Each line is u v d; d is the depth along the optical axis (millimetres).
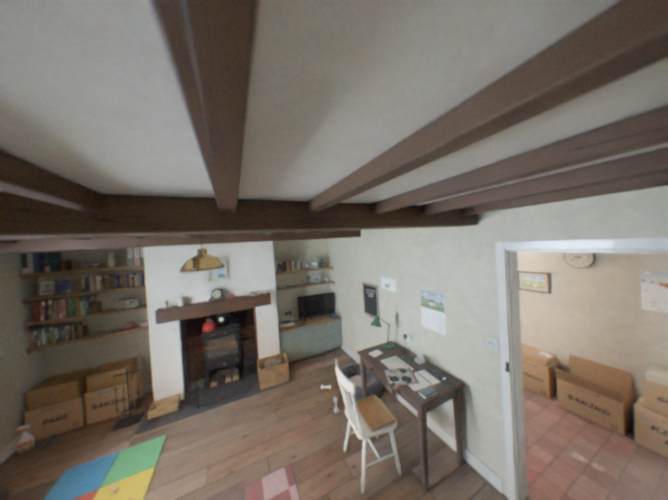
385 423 1889
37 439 2498
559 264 2777
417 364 2268
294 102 351
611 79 254
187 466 2091
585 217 1240
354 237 3473
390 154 537
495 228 1665
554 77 264
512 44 266
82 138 420
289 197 1028
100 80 285
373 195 1092
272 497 1785
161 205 862
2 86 285
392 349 2610
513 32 251
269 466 2046
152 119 373
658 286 2134
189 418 2694
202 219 923
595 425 2275
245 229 999
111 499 1835
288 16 219
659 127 425
